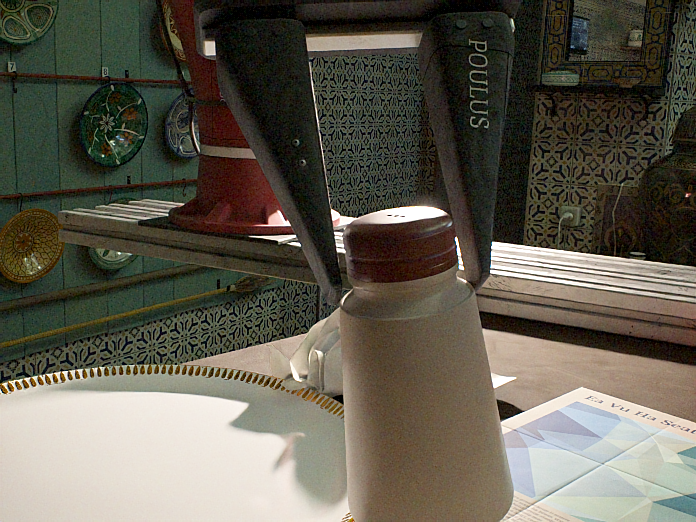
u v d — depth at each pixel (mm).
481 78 297
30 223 2256
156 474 413
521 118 5069
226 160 915
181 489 398
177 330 2877
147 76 2571
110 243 1002
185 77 2703
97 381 528
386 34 313
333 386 502
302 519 374
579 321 733
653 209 2256
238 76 286
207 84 908
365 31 312
